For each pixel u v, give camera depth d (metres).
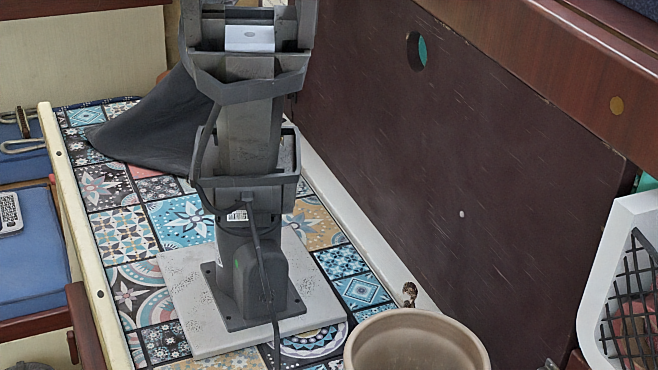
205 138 0.547
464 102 0.663
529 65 0.563
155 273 0.805
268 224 0.718
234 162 0.618
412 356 0.651
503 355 0.681
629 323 0.493
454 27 0.643
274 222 0.728
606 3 0.550
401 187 0.801
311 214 0.905
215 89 0.494
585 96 0.515
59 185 0.905
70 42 1.711
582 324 0.515
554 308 0.601
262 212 0.709
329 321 0.751
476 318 0.712
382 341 0.640
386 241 0.866
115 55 1.770
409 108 0.754
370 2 0.788
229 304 0.751
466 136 0.670
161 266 0.800
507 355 0.675
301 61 0.494
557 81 0.538
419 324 0.643
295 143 0.679
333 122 0.934
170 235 0.858
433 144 0.725
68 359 1.350
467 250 0.704
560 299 0.592
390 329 0.642
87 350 1.101
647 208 0.459
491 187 0.649
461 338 0.627
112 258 0.821
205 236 0.860
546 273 0.602
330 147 0.958
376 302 0.788
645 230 0.467
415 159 0.762
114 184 0.932
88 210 0.887
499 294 0.669
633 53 0.484
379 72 0.798
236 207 0.676
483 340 0.708
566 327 0.591
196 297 0.764
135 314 0.754
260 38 0.506
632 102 0.478
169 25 1.932
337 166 0.948
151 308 0.762
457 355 0.631
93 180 0.937
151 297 0.775
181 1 0.469
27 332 1.282
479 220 0.676
